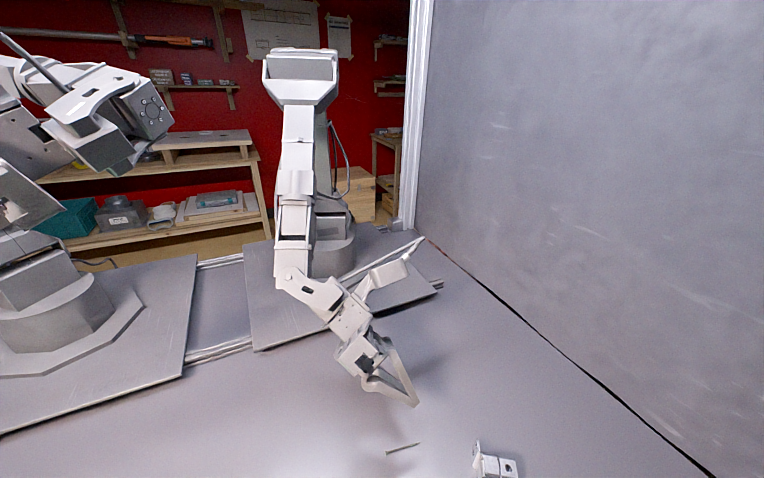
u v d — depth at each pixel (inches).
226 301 24.76
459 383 18.75
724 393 13.68
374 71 110.90
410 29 27.17
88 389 16.67
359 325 13.86
